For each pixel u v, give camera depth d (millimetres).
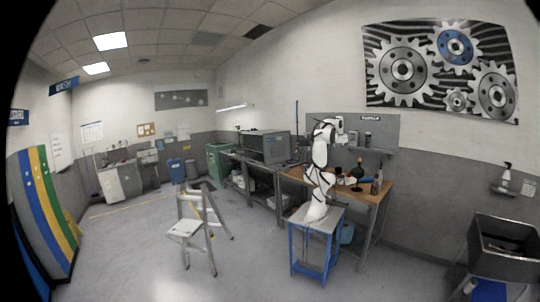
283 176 2060
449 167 1164
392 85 1394
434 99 1130
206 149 4049
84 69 1305
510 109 549
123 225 1983
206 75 4305
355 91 1731
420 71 1148
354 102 1776
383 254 1674
